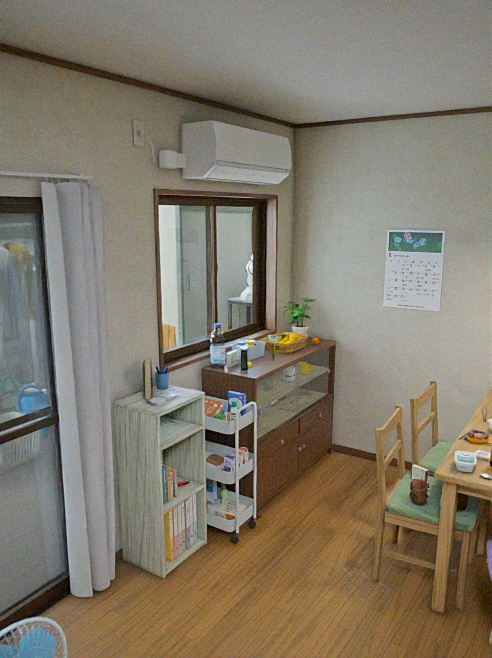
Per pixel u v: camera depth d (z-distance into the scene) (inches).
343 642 90.82
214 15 67.84
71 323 91.75
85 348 91.81
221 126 111.05
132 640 91.27
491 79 99.75
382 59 87.35
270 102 122.00
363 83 103.77
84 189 88.34
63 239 91.28
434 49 81.71
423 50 82.28
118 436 106.61
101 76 93.91
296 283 161.75
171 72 95.63
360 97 116.44
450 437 144.79
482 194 129.86
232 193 130.57
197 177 113.10
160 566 106.89
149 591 103.37
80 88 91.12
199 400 111.31
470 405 140.41
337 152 147.59
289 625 94.71
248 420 116.86
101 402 98.31
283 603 100.16
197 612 97.88
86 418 94.49
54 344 89.59
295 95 114.66
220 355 127.06
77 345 91.83
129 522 109.61
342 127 145.56
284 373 144.68
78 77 90.51
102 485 98.41
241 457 118.43
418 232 139.60
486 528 112.28
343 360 157.91
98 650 89.08
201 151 111.27
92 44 79.31
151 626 94.46
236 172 118.66
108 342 103.37
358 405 157.88
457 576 107.34
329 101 120.78
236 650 89.20
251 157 120.19
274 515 129.73
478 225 131.60
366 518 128.29
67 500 96.24
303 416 143.74
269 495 132.91
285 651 88.97
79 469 94.94
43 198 88.29
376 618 96.25
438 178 134.66
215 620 95.92
